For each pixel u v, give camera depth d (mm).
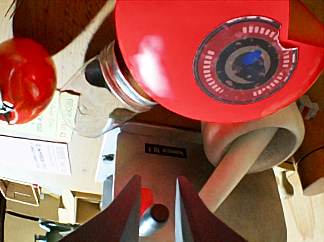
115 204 68
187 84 145
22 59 193
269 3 104
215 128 257
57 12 220
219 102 156
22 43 200
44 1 207
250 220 335
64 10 220
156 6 113
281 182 445
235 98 153
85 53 264
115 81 212
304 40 123
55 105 321
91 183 505
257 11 108
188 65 134
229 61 132
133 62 145
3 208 2117
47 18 224
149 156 350
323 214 407
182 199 74
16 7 203
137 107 229
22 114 210
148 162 344
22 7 207
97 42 254
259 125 234
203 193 258
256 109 162
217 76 140
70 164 444
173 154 363
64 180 494
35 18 221
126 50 143
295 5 159
